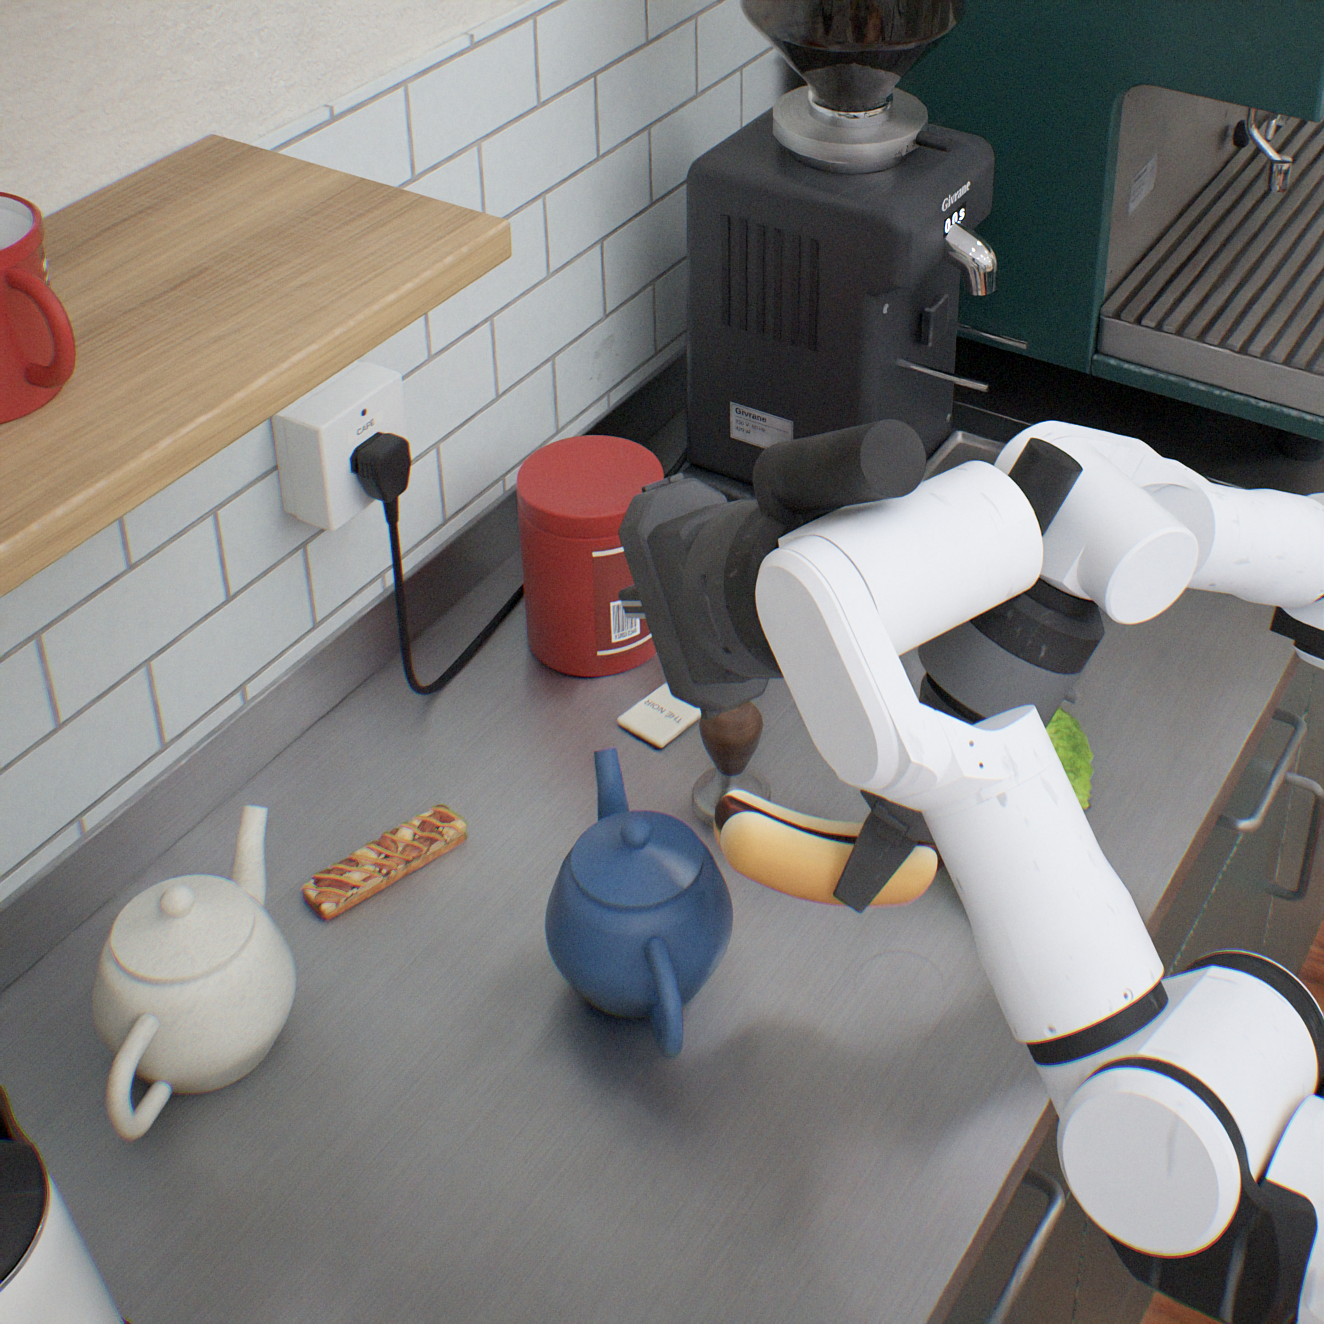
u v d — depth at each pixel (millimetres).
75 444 934
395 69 1384
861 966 1286
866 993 1266
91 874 1292
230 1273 1080
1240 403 1775
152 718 1317
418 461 1516
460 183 1476
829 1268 1095
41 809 1245
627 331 1748
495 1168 1145
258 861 1254
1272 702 1543
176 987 1137
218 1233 1101
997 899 849
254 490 1353
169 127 1210
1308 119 1630
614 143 1652
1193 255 1995
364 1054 1213
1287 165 1727
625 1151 1158
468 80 1453
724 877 1351
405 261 1100
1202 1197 781
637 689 1517
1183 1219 787
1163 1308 2040
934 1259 1101
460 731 1470
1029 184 1784
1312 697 1855
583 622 1502
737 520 954
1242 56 1634
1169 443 1836
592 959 1202
